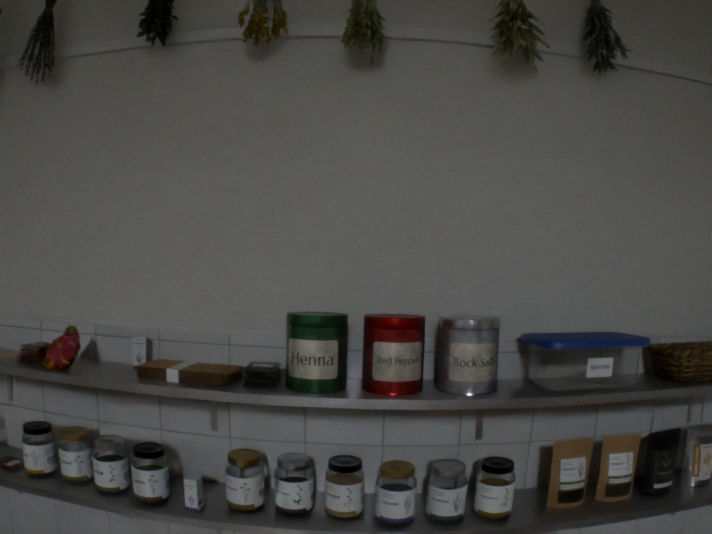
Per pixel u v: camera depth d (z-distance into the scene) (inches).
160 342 46.04
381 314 43.15
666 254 45.66
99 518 45.43
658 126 46.17
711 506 44.46
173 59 47.08
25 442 40.84
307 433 45.55
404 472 38.14
